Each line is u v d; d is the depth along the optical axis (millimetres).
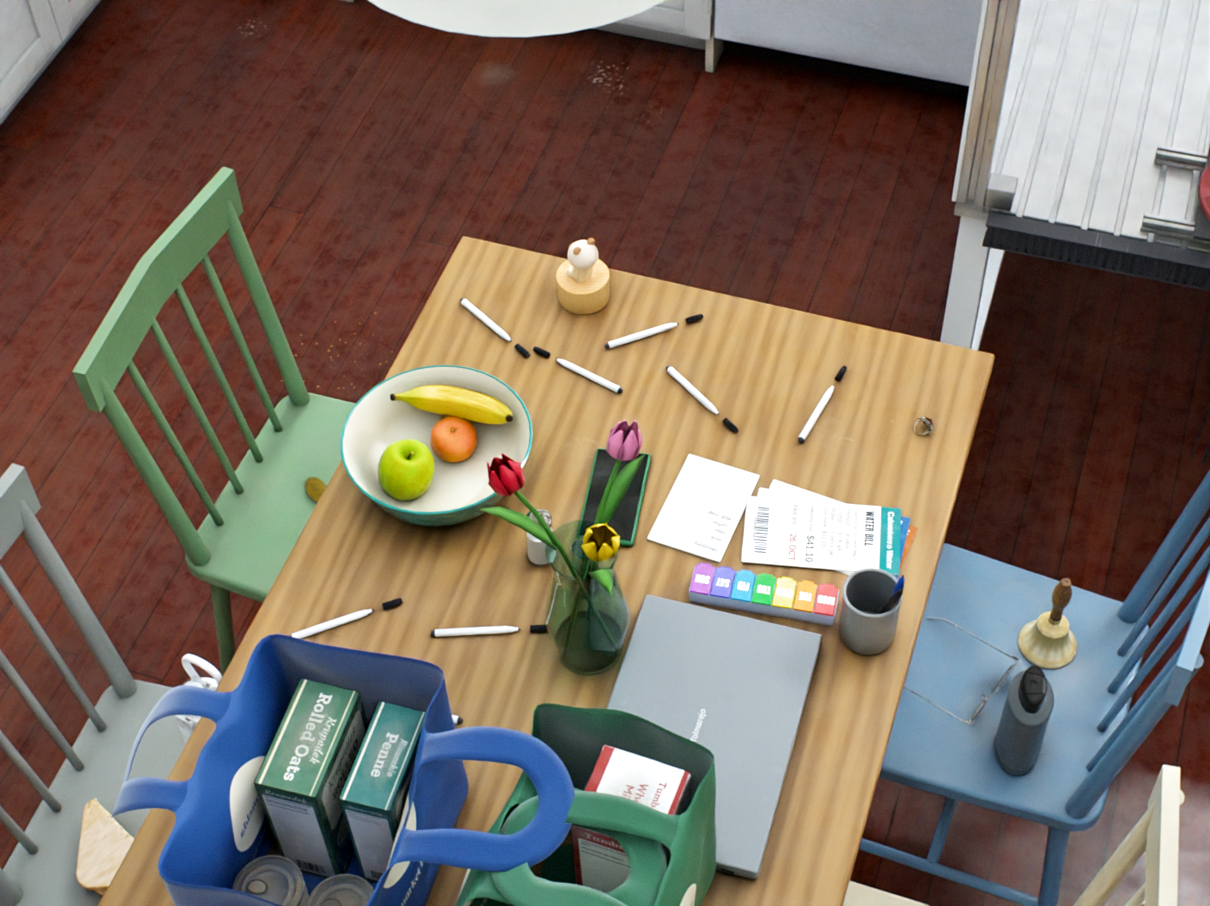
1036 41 2876
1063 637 2549
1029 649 2579
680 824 1838
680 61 4117
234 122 4038
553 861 2085
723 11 3925
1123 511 3295
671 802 1867
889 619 2186
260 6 4292
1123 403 3452
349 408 2916
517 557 2355
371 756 1963
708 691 2194
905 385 2515
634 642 2241
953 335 2880
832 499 2395
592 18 1361
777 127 3968
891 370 2533
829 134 3949
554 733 1974
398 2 1376
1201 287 2593
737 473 2424
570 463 2449
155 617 3221
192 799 1891
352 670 2003
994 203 2637
